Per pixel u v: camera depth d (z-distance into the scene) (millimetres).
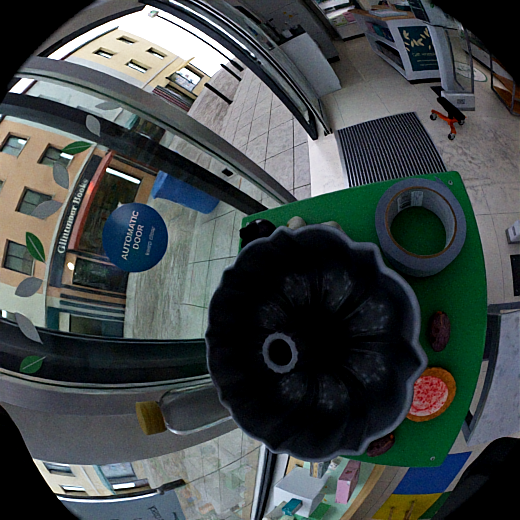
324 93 1631
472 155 606
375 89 1196
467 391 90
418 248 178
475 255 123
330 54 1512
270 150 2048
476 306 114
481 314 107
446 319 128
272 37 1005
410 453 102
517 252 377
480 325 105
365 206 234
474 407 368
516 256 381
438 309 149
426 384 125
